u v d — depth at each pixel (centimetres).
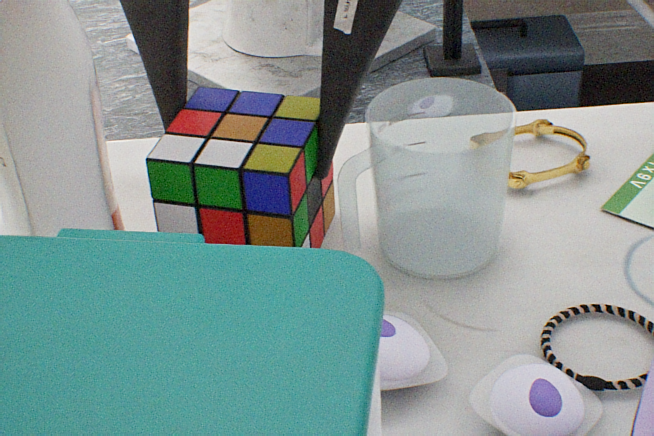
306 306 33.0
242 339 31.9
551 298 54.0
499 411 45.6
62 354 31.8
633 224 58.6
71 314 33.2
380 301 33.2
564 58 247.1
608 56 276.7
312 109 55.4
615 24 272.0
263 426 29.1
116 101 128.2
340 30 52.9
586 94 265.6
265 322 32.5
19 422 29.6
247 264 34.8
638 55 277.1
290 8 128.7
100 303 33.5
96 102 49.0
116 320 32.9
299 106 55.7
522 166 63.5
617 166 63.1
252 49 131.7
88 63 48.0
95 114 49.0
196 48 134.3
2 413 29.9
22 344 32.2
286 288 33.7
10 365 31.5
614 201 60.0
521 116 68.0
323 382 30.4
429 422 47.7
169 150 52.9
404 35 134.6
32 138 47.6
